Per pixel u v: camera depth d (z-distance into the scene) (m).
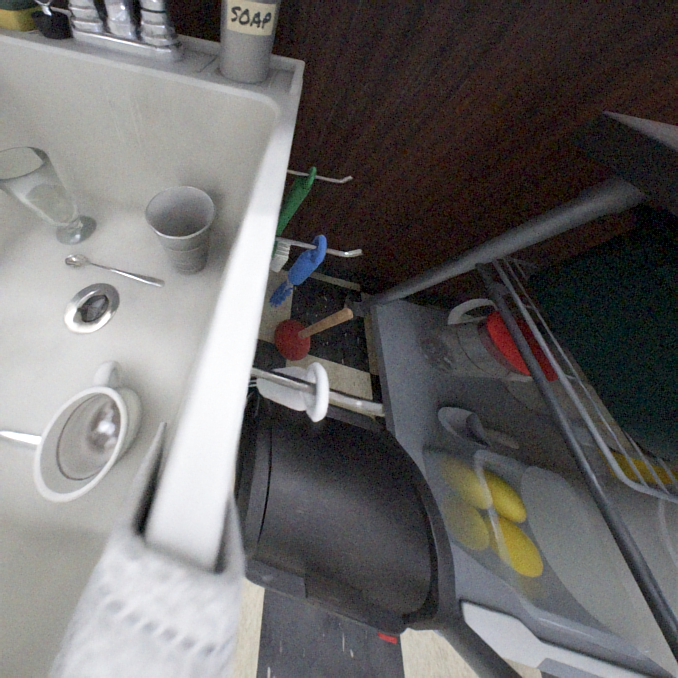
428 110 0.400
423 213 0.581
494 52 0.324
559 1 0.276
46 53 0.282
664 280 0.249
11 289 0.376
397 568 0.259
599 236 0.507
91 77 0.290
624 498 0.349
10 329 0.341
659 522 0.310
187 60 0.298
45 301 0.372
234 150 0.318
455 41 0.325
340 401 0.119
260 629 0.444
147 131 0.330
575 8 0.277
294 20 0.351
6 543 0.198
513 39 0.309
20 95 0.339
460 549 0.369
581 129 0.290
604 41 0.291
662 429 0.243
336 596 0.259
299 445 0.321
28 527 0.216
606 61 0.304
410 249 0.704
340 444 0.337
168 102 0.290
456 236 0.614
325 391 0.114
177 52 0.282
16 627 0.151
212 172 0.357
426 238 0.649
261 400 0.375
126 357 0.336
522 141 0.401
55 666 0.091
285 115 0.227
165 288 0.409
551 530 0.396
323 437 0.341
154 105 0.297
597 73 0.314
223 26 0.238
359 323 0.857
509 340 0.431
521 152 0.415
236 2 0.213
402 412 0.513
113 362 0.279
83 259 0.421
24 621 0.155
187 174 0.374
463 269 0.453
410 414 0.512
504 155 0.426
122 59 0.272
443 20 0.312
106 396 0.291
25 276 0.392
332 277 0.971
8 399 0.291
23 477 0.249
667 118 0.332
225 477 0.067
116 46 0.279
